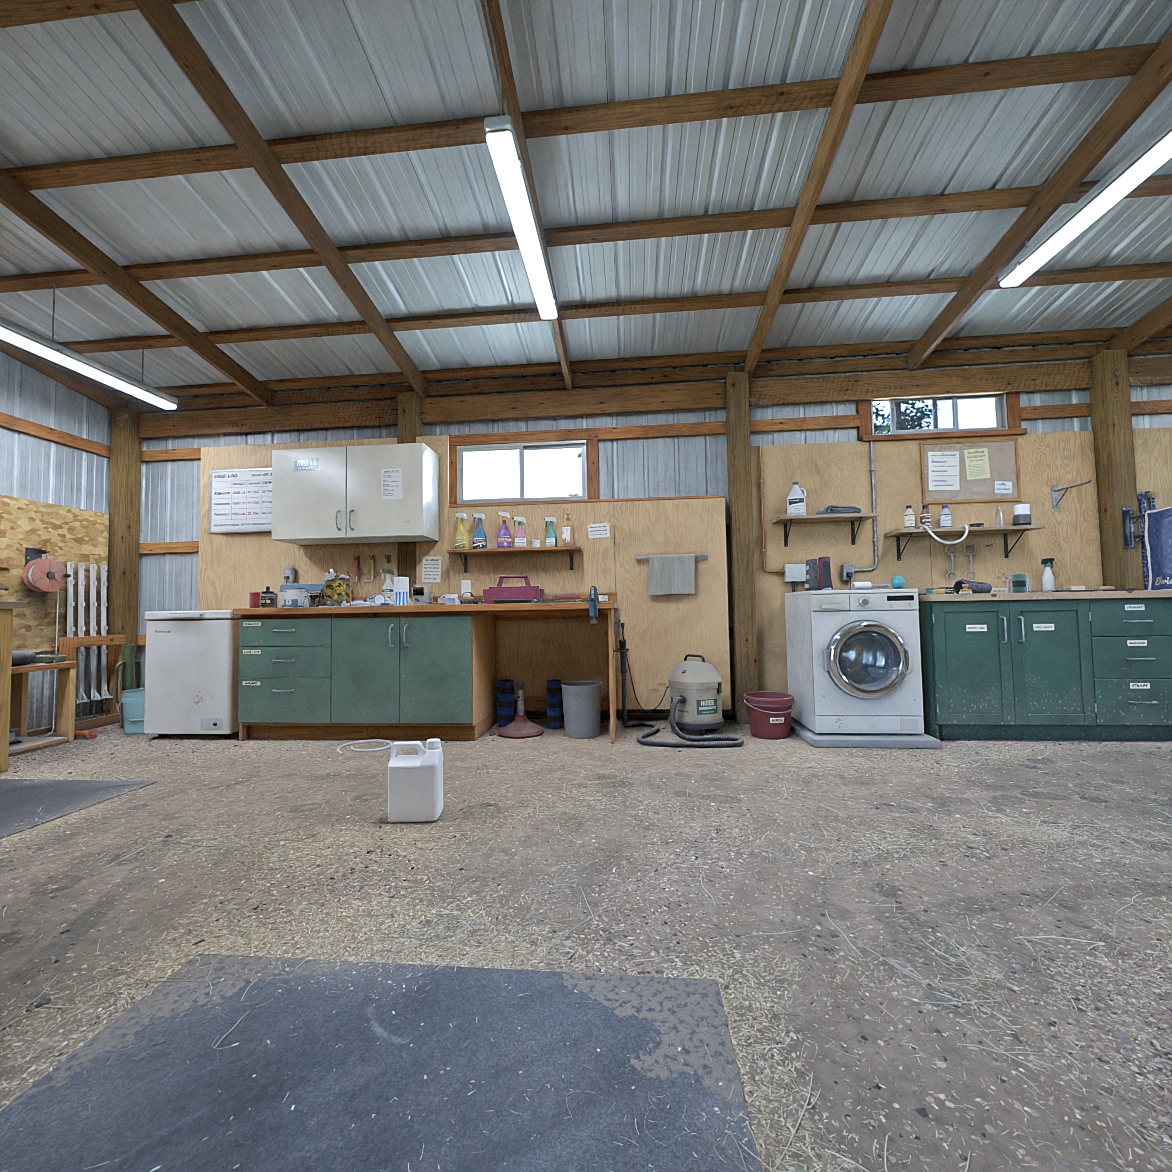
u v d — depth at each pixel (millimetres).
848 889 1541
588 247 2986
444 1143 823
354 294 3110
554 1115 865
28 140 2400
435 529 3927
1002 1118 850
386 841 1913
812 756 2900
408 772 2083
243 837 1972
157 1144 828
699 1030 1034
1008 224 2862
